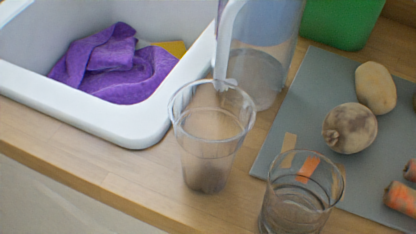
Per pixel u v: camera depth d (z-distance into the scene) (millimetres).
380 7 742
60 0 866
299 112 693
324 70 764
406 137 691
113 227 691
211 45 758
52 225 791
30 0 787
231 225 565
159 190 583
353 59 805
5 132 606
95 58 902
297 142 655
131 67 915
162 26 984
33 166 611
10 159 675
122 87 866
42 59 878
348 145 612
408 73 804
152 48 943
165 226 580
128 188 578
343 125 606
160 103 661
